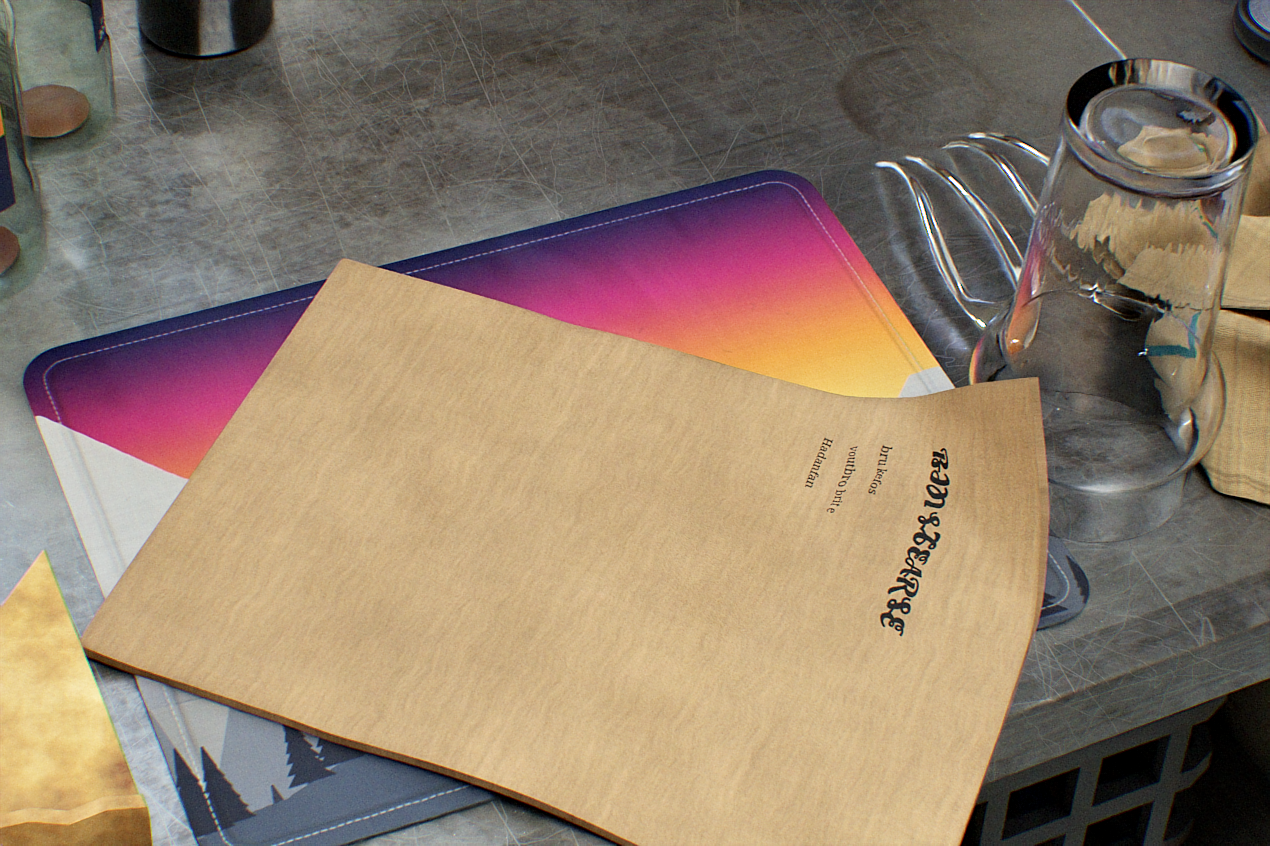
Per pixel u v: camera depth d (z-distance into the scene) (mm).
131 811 885
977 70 1216
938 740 952
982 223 1121
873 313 1105
